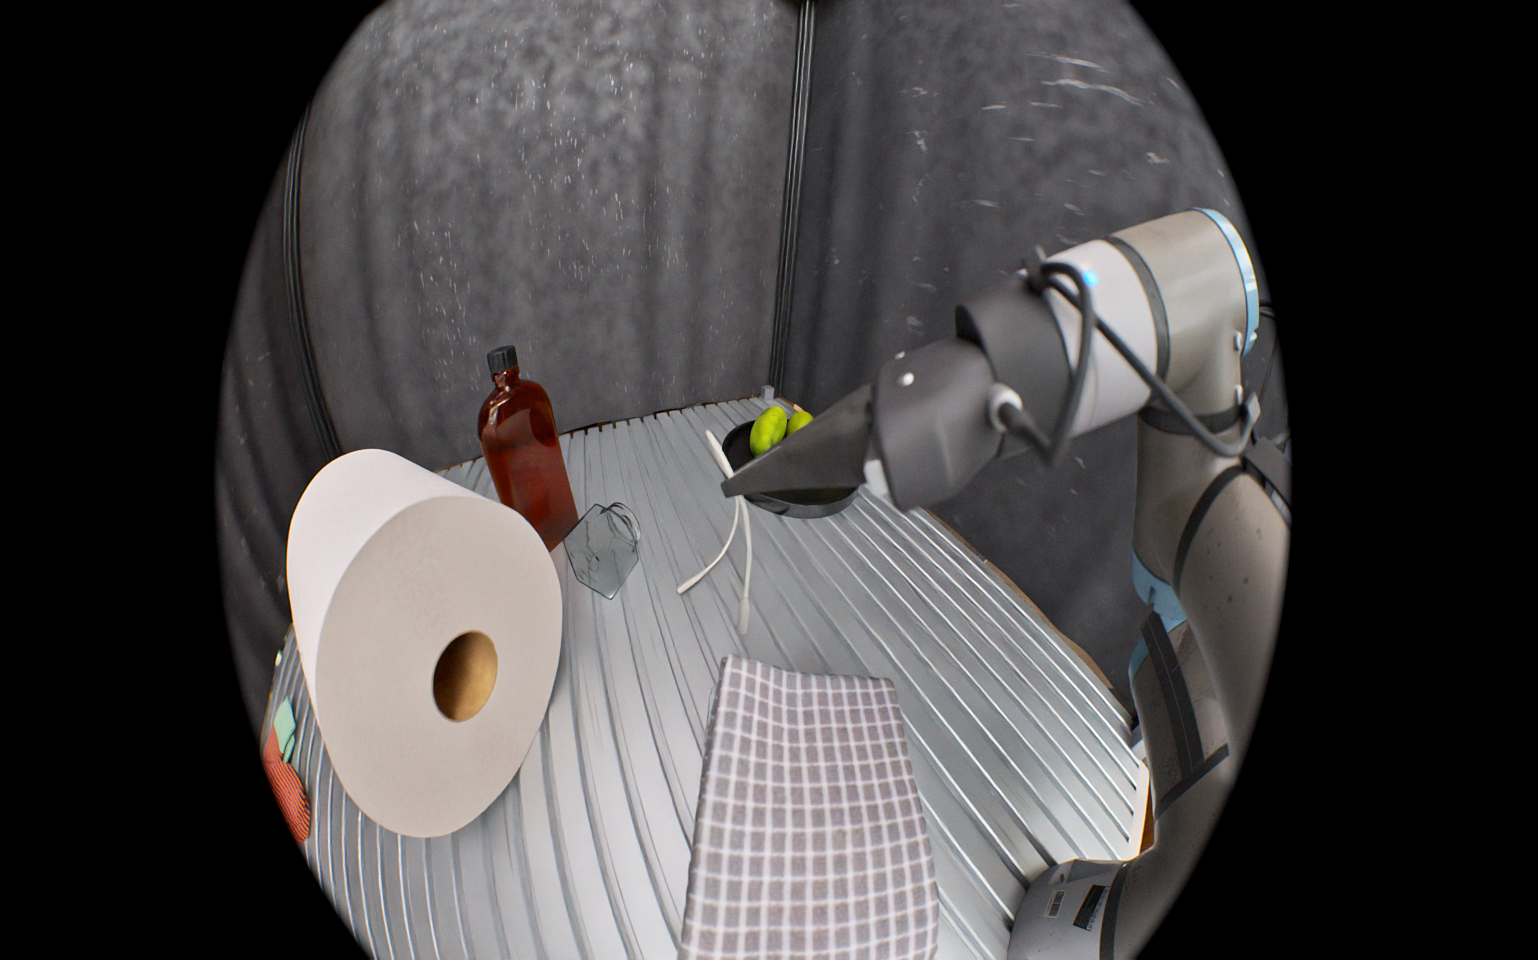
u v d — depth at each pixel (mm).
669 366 626
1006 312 73
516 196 312
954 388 74
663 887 122
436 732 84
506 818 117
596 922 89
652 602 289
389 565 70
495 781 120
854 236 475
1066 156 143
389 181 148
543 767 155
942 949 74
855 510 452
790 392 765
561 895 95
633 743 186
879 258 437
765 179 525
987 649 259
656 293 539
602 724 192
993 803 144
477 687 129
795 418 532
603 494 412
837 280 536
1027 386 71
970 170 259
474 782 102
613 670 228
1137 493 73
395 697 64
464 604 115
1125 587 182
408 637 77
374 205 144
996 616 292
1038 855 96
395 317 254
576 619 258
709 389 708
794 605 304
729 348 676
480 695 126
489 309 370
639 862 126
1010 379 74
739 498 192
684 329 600
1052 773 143
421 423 353
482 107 202
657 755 183
